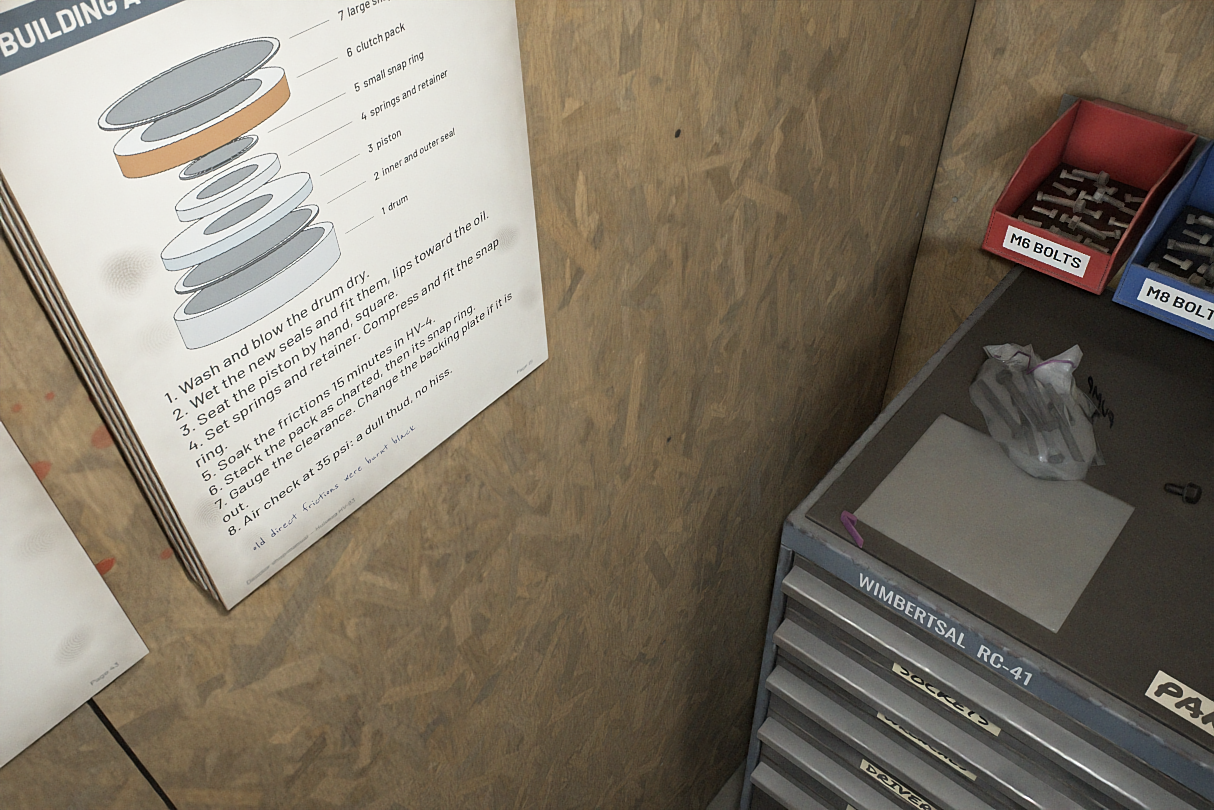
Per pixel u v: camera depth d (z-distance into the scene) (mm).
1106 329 947
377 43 387
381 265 442
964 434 861
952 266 1137
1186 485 794
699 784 1502
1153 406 877
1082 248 837
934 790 858
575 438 741
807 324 996
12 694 404
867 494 819
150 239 351
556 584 826
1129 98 911
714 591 1148
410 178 432
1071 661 710
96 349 354
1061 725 730
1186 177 838
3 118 296
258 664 576
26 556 380
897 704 830
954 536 788
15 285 369
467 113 441
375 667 672
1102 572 761
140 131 330
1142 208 822
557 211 600
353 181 409
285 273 403
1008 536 786
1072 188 930
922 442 856
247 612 549
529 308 542
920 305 1197
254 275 392
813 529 801
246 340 403
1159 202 874
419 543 646
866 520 801
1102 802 749
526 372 567
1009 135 1005
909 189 1047
